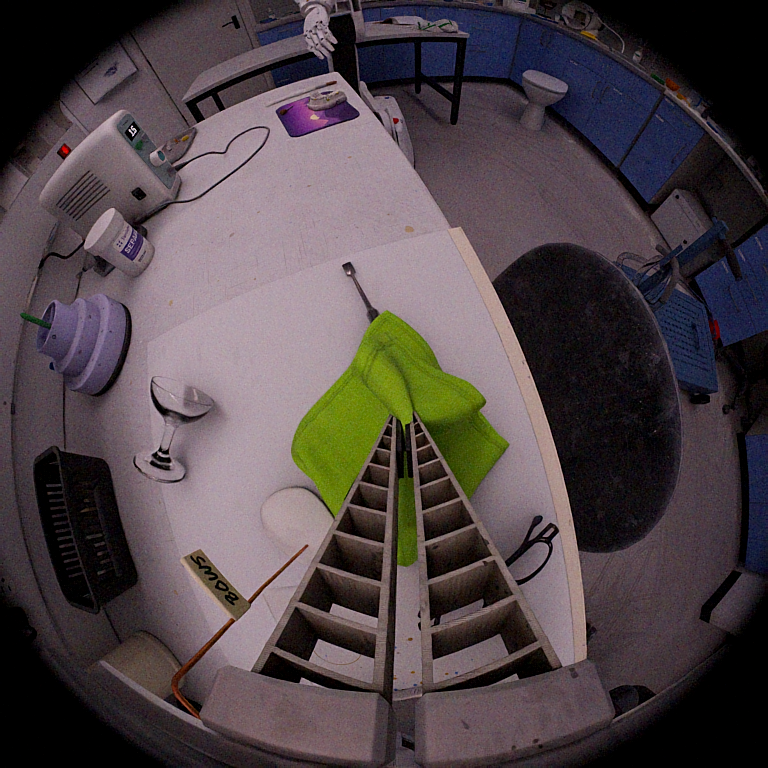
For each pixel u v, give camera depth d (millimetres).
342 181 299
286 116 352
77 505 175
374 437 220
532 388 228
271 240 287
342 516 63
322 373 245
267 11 760
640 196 1165
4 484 123
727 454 853
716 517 789
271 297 265
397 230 276
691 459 898
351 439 229
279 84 1316
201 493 232
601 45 542
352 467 218
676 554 802
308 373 246
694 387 839
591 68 739
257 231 293
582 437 304
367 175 298
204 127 394
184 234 309
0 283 134
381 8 789
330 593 51
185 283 289
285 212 295
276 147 332
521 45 1048
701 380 803
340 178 301
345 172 303
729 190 569
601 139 1139
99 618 185
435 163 1335
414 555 175
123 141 179
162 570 222
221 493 231
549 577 194
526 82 1044
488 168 1308
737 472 810
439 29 680
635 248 1150
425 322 247
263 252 285
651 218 1170
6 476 130
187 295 284
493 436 206
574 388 314
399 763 107
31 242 185
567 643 173
